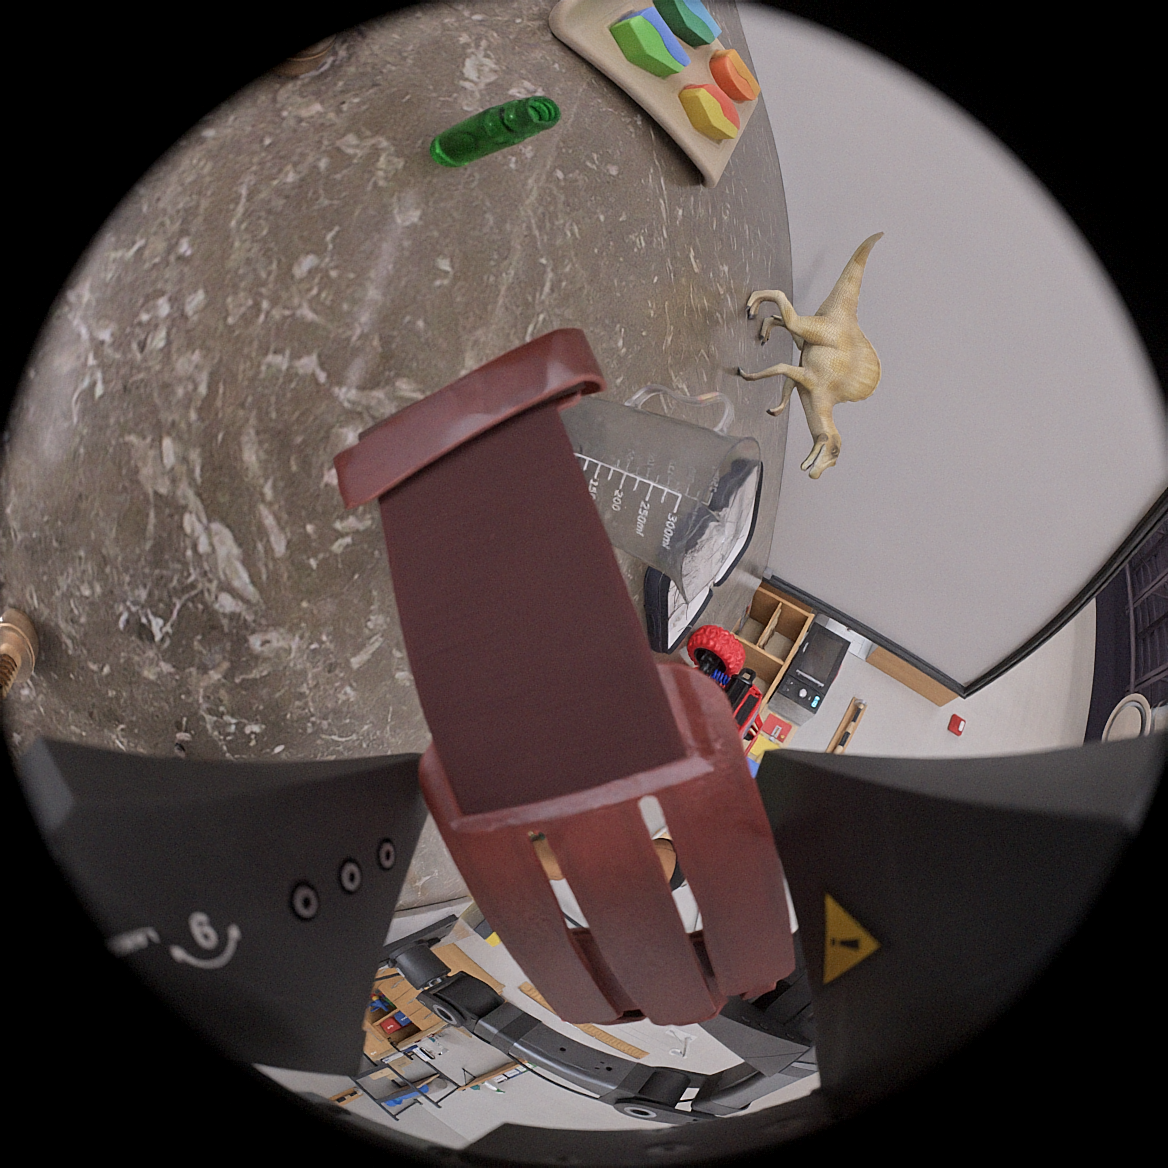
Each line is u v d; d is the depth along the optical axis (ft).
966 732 6.006
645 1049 4.284
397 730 0.716
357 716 0.620
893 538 1.872
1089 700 4.044
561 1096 3.385
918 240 0.625
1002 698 5.886
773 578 3.019
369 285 0.334
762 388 1.372
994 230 0.316
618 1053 4.311
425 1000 0.863
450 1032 4.977
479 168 0.313
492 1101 3.188
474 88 0.189
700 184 0.587
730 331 0.998
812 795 0.198
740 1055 0.221
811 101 0.354
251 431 0.316
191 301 0.168
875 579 2.219
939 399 1.097
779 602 7.556
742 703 1.705
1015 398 0.754
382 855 0.199
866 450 1.611
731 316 0.964
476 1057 4.412
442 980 1.035
